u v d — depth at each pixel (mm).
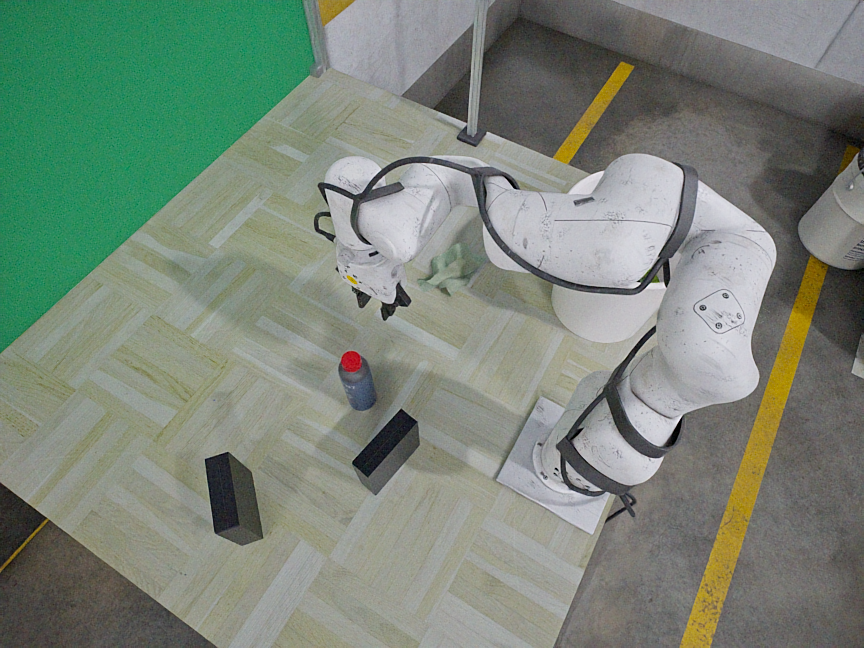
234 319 1174
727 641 1557
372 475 893
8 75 910
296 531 964
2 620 1549
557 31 2975
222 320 1172
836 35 2336
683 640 1556
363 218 638
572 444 678
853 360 2011
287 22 1408
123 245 1265
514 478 1006
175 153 1283
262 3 1309
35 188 1033
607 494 995
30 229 1061
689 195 519
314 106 1513
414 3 2095
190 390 1091
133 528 961
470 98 1353
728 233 528
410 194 636
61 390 1086
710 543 1687
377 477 927
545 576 936
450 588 924
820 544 1691
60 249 1135
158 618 1558
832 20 2302
